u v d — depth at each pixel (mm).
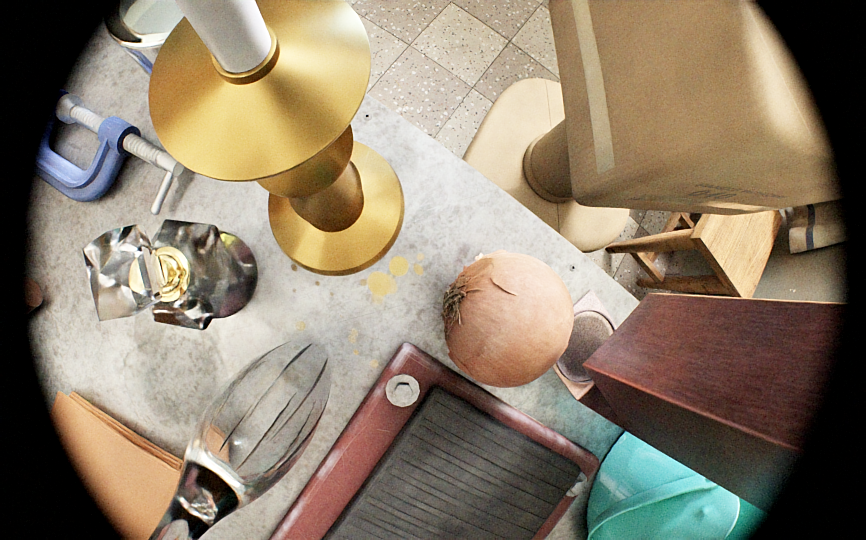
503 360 164
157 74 59
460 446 195
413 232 227
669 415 121
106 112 191
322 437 214
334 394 217
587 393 239
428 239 229
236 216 209
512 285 165
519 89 821
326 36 64
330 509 194
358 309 220
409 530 188
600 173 372
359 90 67
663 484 183
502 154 806
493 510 197
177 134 60
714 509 140
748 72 178
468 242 233
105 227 191
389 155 226
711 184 296
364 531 183
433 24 1056
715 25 194
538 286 166
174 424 197
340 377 217
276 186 105
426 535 190
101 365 188
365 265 216
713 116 214
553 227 823
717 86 206
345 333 219
